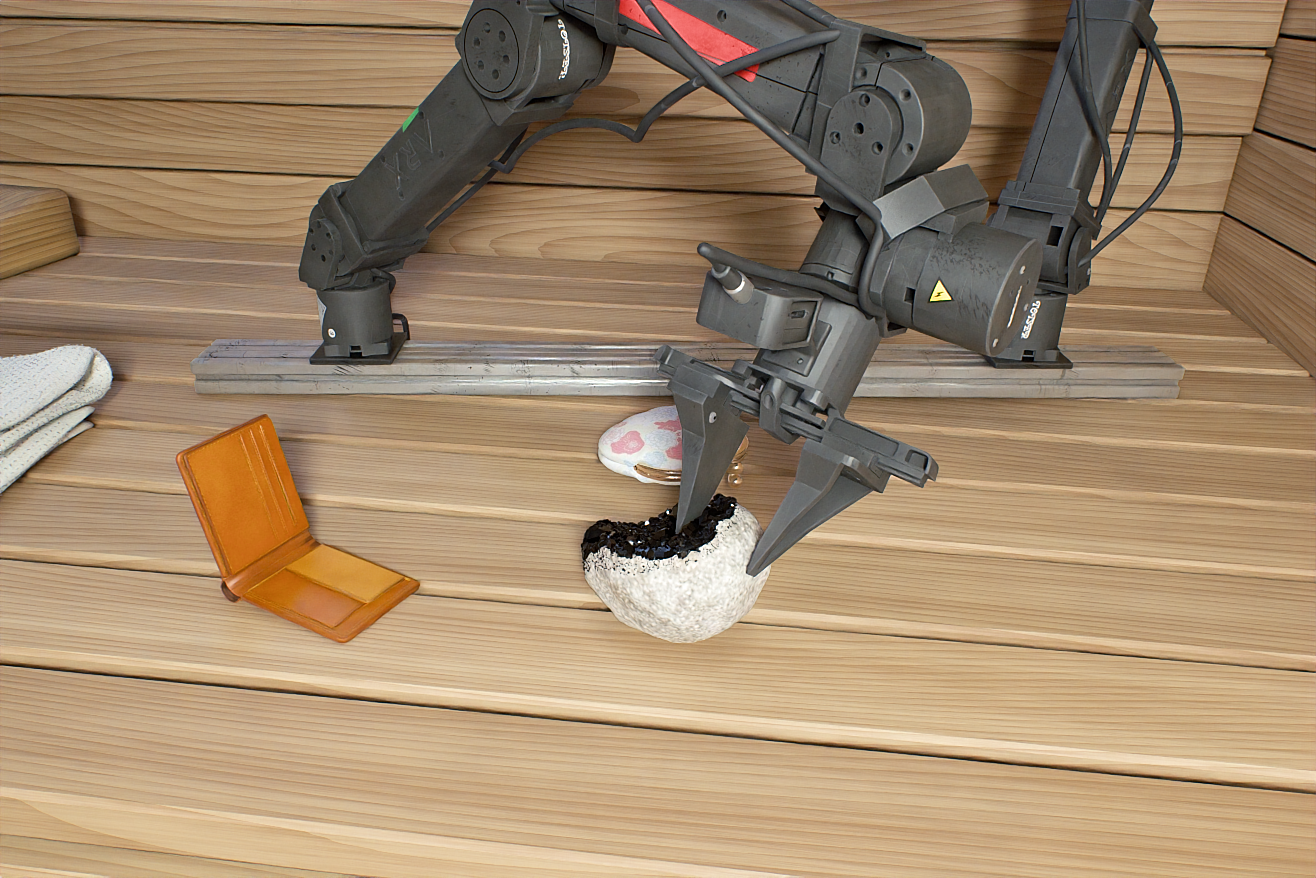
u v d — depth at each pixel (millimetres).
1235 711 508
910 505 700
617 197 1253
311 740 478
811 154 504
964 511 694
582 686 518
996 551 651
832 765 469
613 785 455
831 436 514
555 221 1276
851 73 472
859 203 469
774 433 524
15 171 1338
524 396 867
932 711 505
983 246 478
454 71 651
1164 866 419
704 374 537
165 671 530
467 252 1309
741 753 475
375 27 1199
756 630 564
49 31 1220
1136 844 429
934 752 490
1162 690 522
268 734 482
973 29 1093
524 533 657
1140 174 1165
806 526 526
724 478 733
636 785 455
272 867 465
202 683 531
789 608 584
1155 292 1188
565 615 574
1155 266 1208
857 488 530
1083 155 793
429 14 1157
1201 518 690
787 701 510
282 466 609
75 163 1323
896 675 530
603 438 728
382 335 851
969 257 478
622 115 1208
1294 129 1020
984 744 486
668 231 1263
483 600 602
